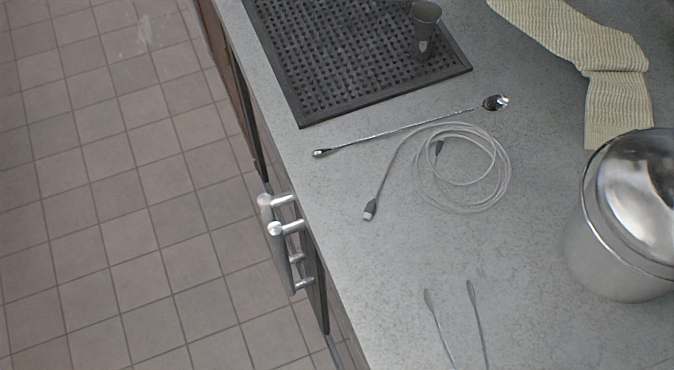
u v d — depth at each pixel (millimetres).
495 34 940
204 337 1625
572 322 719
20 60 2113
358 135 855
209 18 1548
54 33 2170
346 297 741
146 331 1636
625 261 610
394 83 895
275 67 907
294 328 1630
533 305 730
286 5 977
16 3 2247
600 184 626
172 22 2182
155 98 2018
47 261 1743
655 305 726
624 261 610
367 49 928
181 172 1877
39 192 1854
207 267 1722
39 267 1734
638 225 596
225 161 1892
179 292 1688
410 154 838
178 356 1602
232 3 986
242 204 1817
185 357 1600
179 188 1849
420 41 884
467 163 829
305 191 814
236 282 1698
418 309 731
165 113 1987
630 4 939
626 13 954
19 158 1916
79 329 1644
